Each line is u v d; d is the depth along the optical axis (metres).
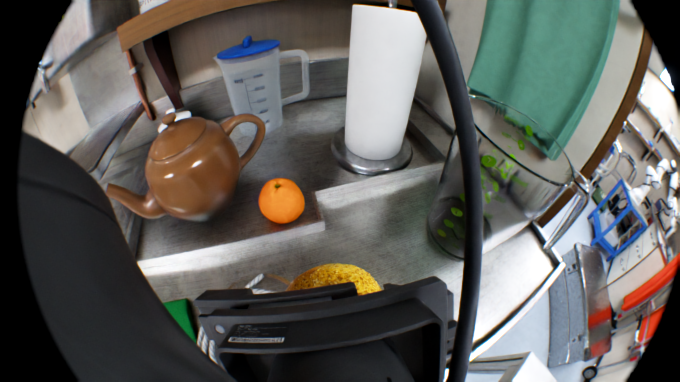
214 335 0.067
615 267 0.816
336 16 0.382
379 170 0.333
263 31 0.354
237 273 0.220
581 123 0.181
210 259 0.226
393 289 0.082
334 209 0.292
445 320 0.080
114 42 0.173
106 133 0.219
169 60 0.282
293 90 0.466
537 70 0.174
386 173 0.313
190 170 0.188
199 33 0.292
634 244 0.669
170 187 0.180
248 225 0.265
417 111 0.498
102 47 0.156
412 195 0.317
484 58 0.248
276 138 0.391
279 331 0.064
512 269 0.236
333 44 0.433
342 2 0.359
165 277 0.195
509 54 0.213
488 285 0.223
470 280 0.058
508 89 0.230
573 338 0.535
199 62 0.339
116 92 0.251
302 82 0.459
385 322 0.065
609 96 0.118
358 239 0.265
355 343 0.057
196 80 0.365
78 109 0.195
